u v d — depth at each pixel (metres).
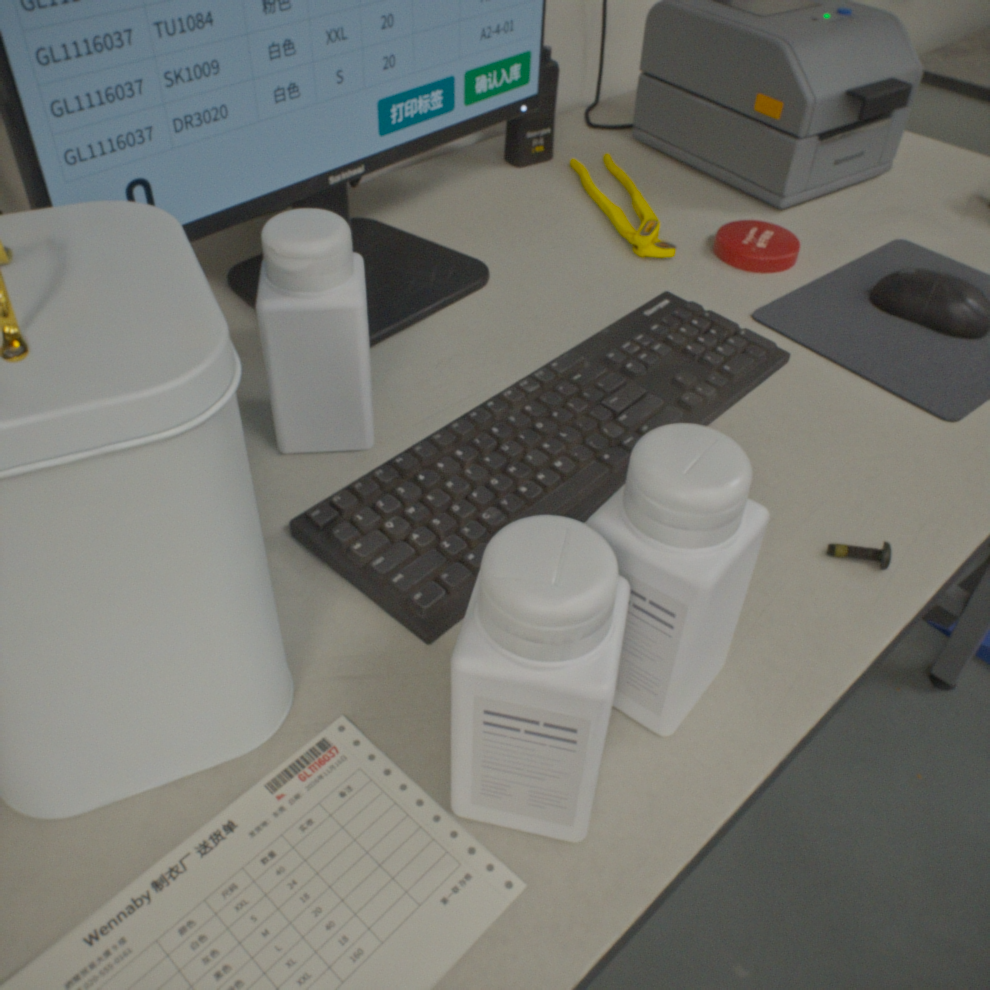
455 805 0.476
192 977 0.421
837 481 0.694
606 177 1.095
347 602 0.591
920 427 0.747
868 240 0.992
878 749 1.447
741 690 0.549
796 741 0.524
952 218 1.039
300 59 0.729
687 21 1.033
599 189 1.069
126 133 0.651
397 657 0.560
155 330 0.377
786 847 1.322
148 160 0.672
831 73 0.969
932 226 1.022
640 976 1.186
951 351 0.827
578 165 1.094
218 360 0.368
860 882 1.287
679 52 1.058
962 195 1.086
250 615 0.455
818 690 0.550
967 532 0.656
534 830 0.472
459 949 0.432
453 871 0.461
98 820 0.476
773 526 0.655
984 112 1.470
